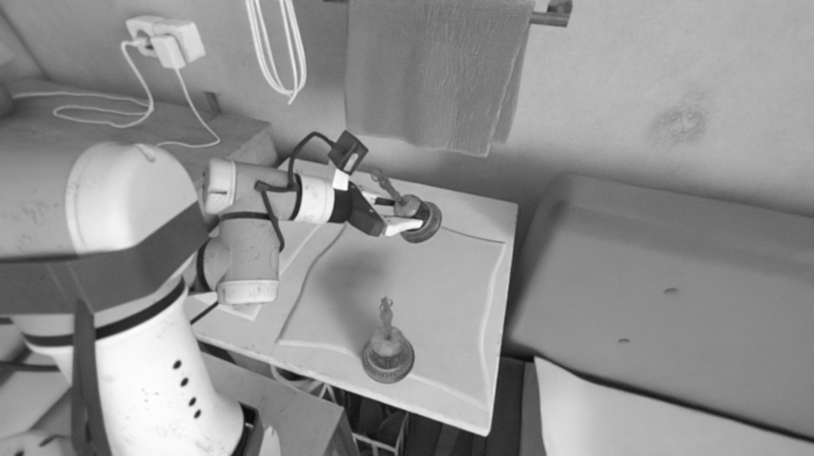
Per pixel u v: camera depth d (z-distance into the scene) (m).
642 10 0.604
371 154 0.988
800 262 0.519
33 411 1.094
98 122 0.819
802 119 0.642
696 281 0.581
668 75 0.656
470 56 0.529
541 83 0.731
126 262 0.156
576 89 0.719
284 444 0.441
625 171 0.805
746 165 0.722
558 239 0.609
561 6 0.522
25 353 1.286
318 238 0.697
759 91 0.632
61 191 0.146
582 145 0.794
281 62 0.876
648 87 0.679
